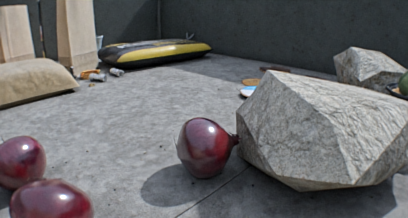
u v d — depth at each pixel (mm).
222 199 270
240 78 798
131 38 1440
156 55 937
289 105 241
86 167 321
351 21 774
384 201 243
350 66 572
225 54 1239
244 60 1113
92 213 195
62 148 365
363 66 511
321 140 208
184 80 770
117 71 810
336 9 801
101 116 495
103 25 1287
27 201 158
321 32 867
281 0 949
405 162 227
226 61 1083
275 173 220
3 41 806
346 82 605
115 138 406
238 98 609
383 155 201
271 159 231
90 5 862
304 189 231
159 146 386
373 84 486
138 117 494
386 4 671
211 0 1212
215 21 1230
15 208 156
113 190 279
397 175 286
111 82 752
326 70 891
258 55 1101
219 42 1247
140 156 356
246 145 305
